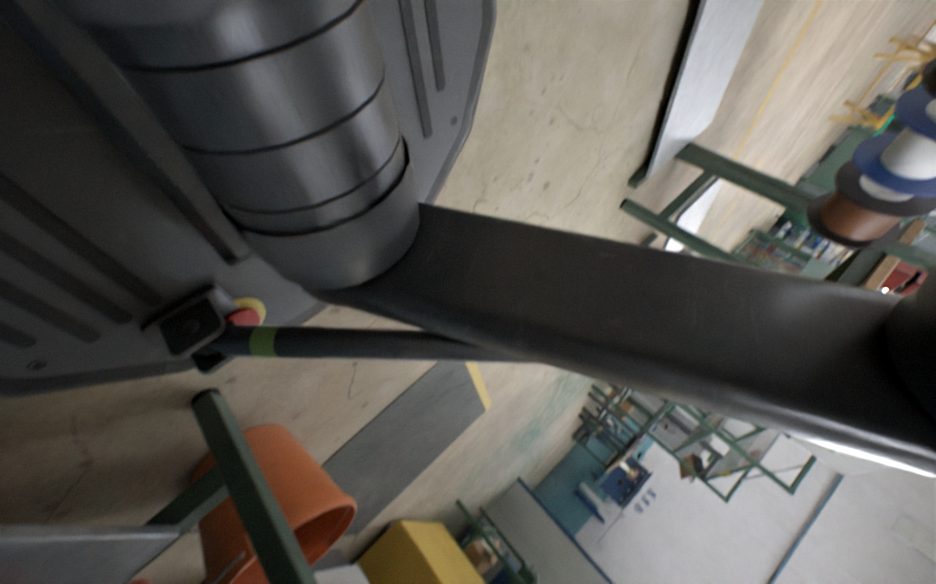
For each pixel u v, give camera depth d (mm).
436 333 284
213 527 722
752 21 1232
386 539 2065
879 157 1022
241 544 671
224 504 736
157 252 273
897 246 1169
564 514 8696
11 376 258
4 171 201
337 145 186
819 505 8075
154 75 147
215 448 643
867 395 196
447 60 338
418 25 302
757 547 7881
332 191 201
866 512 7899
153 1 124
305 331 294
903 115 902
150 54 140
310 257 227
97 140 217
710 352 216
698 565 7878
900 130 7796
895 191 967
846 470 1748
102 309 270
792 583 7520
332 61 163
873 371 203
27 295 237
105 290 265
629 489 8735
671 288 242
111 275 261
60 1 131
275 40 145
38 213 218
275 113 162
